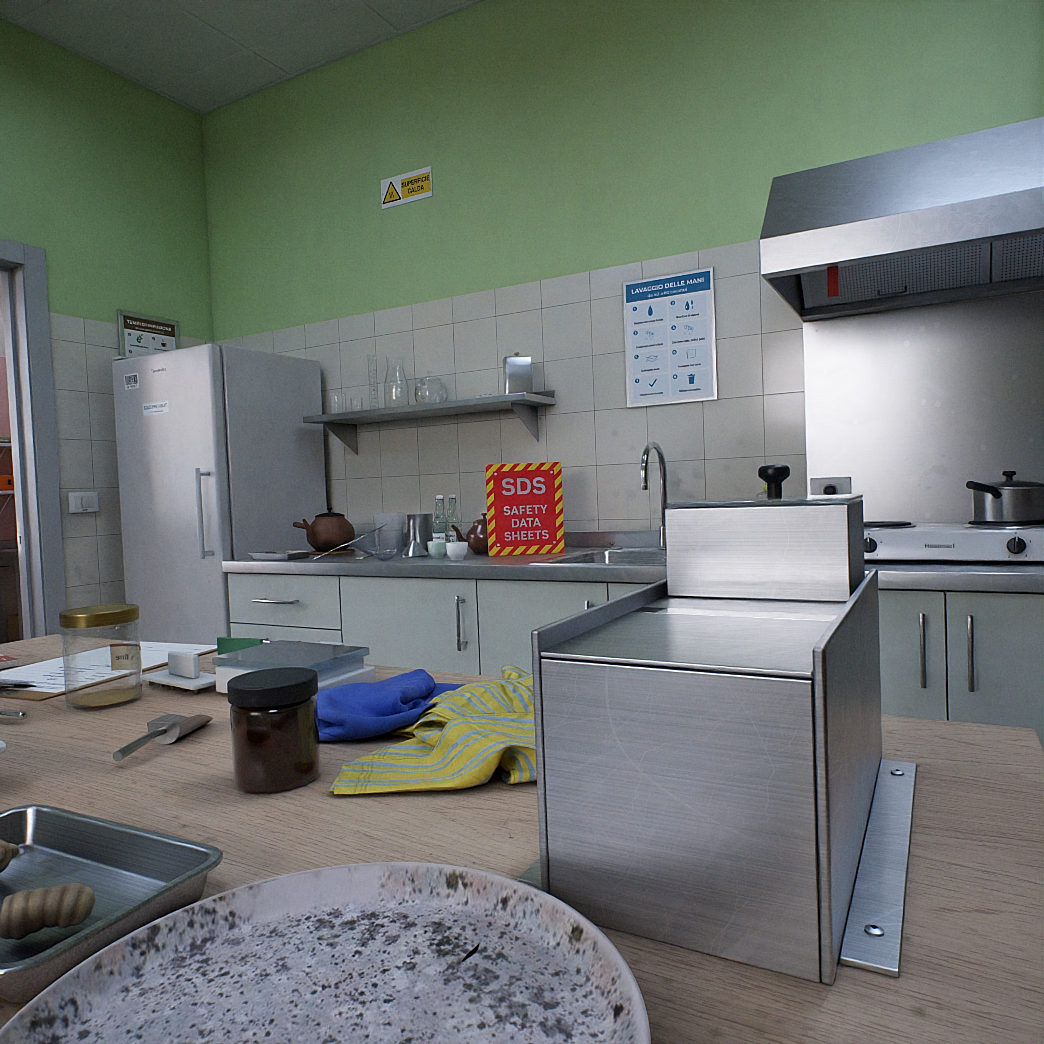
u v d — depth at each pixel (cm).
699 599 59.7
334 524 297.9
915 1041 32.5
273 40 312.8
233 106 359.8
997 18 214.7
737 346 253.7
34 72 301.8
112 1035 33.3
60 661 118.7
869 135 231.7
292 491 319.8
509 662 228.8
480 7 293.7
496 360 298.3
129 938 38.3
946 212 166.3
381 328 324.5
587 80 274.3
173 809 60.3
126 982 36.7
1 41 291.3
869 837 50.2
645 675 39.9
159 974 37.4
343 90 327.8
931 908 42.4
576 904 42.5
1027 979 36.2
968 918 41.3
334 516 300.1
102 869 50.6
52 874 50.1
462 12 297.7
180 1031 33.3
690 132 257.6
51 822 54.2
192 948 39.5
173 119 356.6
